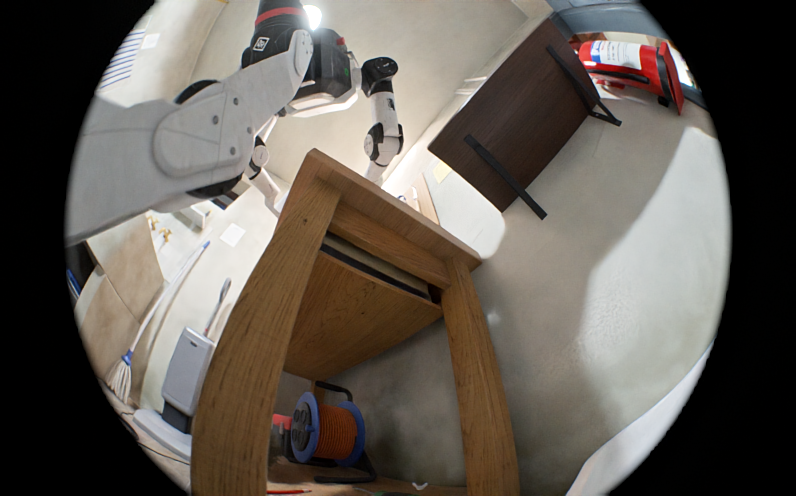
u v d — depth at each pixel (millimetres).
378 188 498
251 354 146
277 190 758
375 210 494
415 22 1309
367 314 507
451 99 1791
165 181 87
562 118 436
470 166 543
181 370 443
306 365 781
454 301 485
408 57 1543
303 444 307
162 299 612
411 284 530
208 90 113
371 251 448
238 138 168
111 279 224
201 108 106
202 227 1163
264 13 219
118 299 261
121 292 293
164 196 88
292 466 274
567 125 446
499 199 602
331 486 194
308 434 325
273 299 204
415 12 1236
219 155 143
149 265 538
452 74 1637
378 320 524
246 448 74
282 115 693
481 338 393
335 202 413
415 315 513
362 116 1890
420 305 488
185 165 102
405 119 1922
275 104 292
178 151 91
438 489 194
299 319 531
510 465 164
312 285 442
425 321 533
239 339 148
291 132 1923
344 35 1367
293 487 137
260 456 76
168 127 75
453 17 1250
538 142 490
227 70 1342
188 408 341
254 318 174
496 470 155
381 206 489
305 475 229
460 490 168
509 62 366
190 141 103
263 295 199
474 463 192
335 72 492
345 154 2116
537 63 353
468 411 283
